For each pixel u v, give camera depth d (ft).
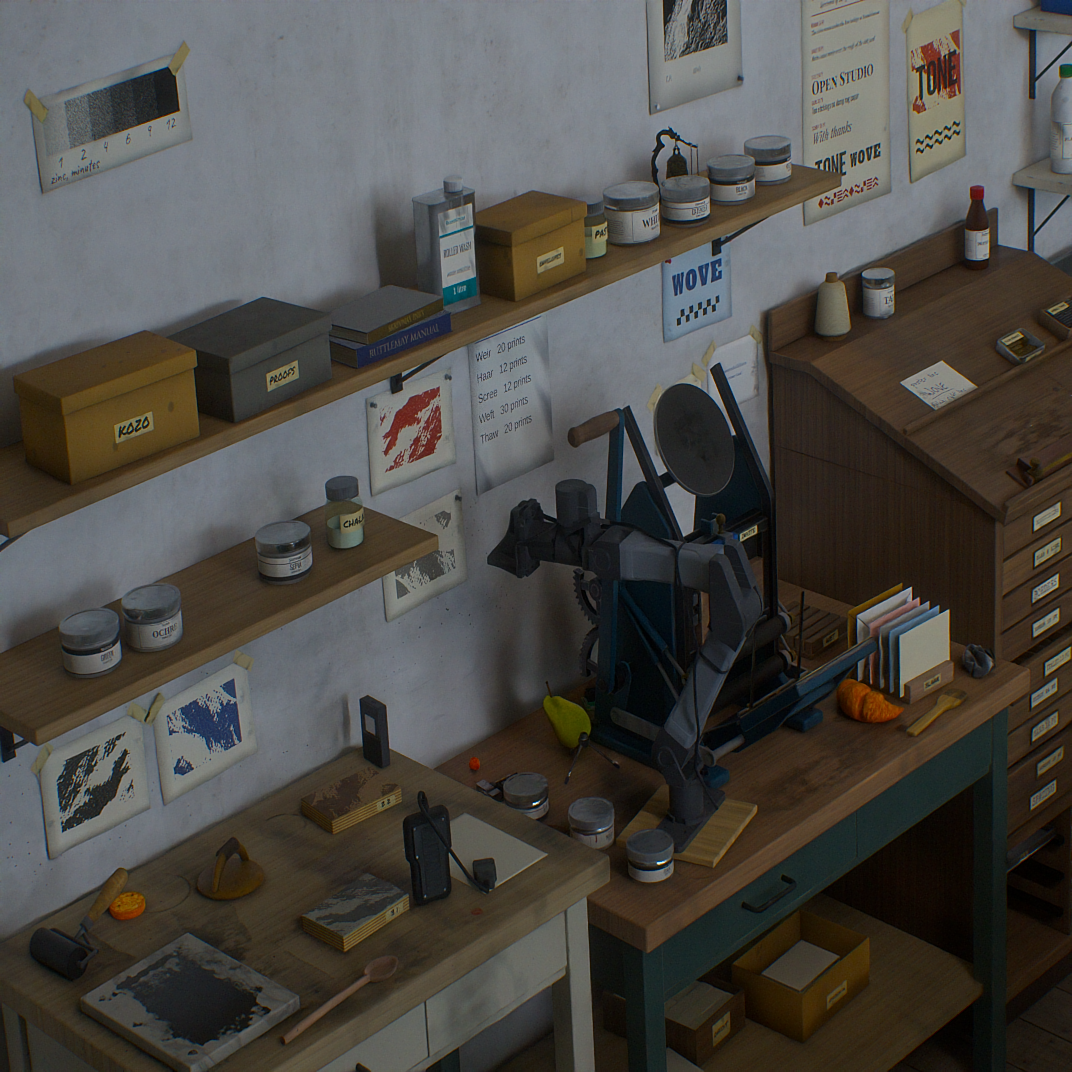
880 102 17.541
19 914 13.409
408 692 15.223
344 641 14.768
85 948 13.157
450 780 14.460
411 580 15.059
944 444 16.313
